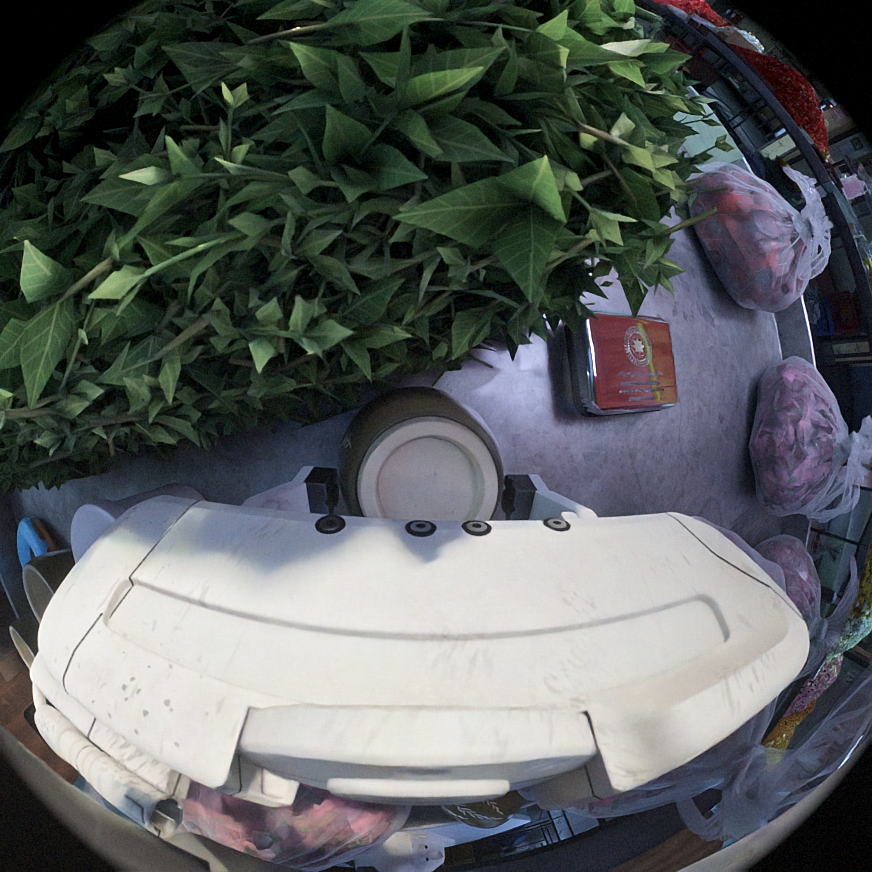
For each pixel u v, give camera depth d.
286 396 0.095
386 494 0.114
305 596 0.055
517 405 0.204
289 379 0.087
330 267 0.067
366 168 0.053
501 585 0.061
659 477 0.226
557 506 0.108
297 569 0.061
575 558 0.069
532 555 0.070
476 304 0.102
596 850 0.204
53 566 0.095
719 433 0.236
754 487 0.255
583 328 0.173
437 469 0.115
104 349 0.056
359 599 0.056
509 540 0.075
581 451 0.213
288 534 0.072
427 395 0.129
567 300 0.085
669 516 0.084
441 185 0.065
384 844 0.223
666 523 0.080
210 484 0.181
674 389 0.185
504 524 0.083
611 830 0.248
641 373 0.179
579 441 0.212
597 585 0.060
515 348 0.187
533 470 0.209
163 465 0.175
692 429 0.228
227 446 0.181
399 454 0.113
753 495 0.256
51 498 0.153
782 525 0.276
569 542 0.074
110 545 0.052
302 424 0.183
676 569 0.061
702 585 0.054
